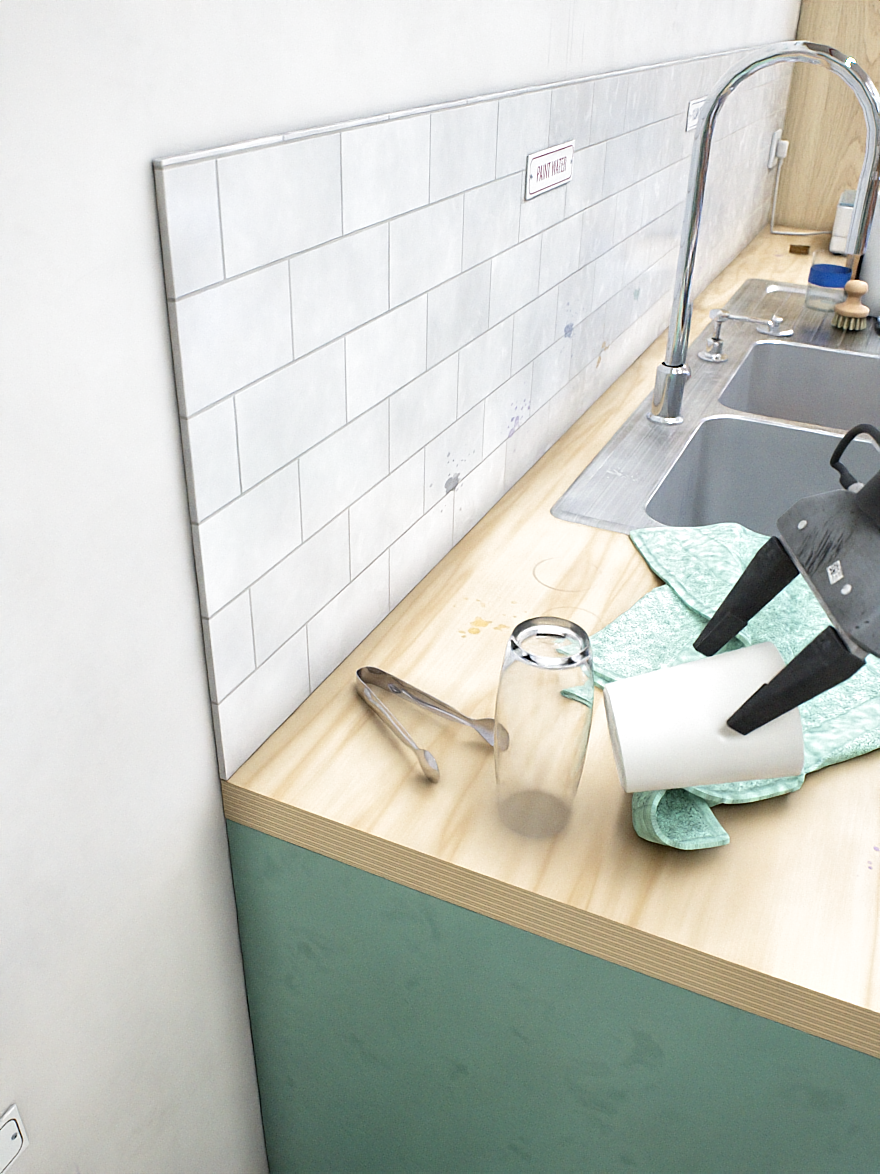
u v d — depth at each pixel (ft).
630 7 4.212
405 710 2.903
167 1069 2.743
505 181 3.367
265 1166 3.545
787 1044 2.214
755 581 1.952
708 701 1.888
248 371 2.286
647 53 4.586
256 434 2.376
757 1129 2.382
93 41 1.682
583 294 4.457
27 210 1.646
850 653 1.682
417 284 2.955
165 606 2.254
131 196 1.856
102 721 2.144
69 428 1.855
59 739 2.031
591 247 4.404
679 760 1.894
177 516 2.217
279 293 2.324
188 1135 2.947
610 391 5.195
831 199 8.750
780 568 1.932
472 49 2.974
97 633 2.064
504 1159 2.893
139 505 2.091
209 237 2.048
